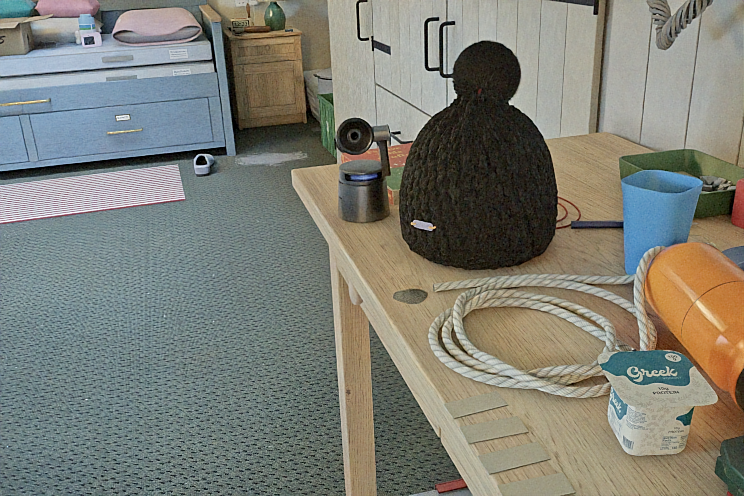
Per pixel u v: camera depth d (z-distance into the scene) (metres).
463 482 1.331
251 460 1.655
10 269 2.699
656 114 1.147
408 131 2.331
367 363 1.210
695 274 0.579
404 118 2.352
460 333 0.635
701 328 0.544
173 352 2.105
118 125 3.776
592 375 0.582
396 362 0.855
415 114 2.241
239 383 1.945
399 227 0.892
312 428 1.754
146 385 1.954
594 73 1.284
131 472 1.634
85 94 3.681
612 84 1.249
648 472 0.477
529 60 1.497
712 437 0.507
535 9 1.444
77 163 3.984
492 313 0.683
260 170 3.726
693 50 1.047
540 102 1.477
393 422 1.763
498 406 0.548
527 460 0.491
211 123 3.905
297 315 2.281
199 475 1.616
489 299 0.692
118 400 1.895
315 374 1.970
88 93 3.683
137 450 1.704
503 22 1.585
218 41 3.764
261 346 2.117
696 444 0.501
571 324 0.658
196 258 2.724
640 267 0.627
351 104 3.008
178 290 2.479
